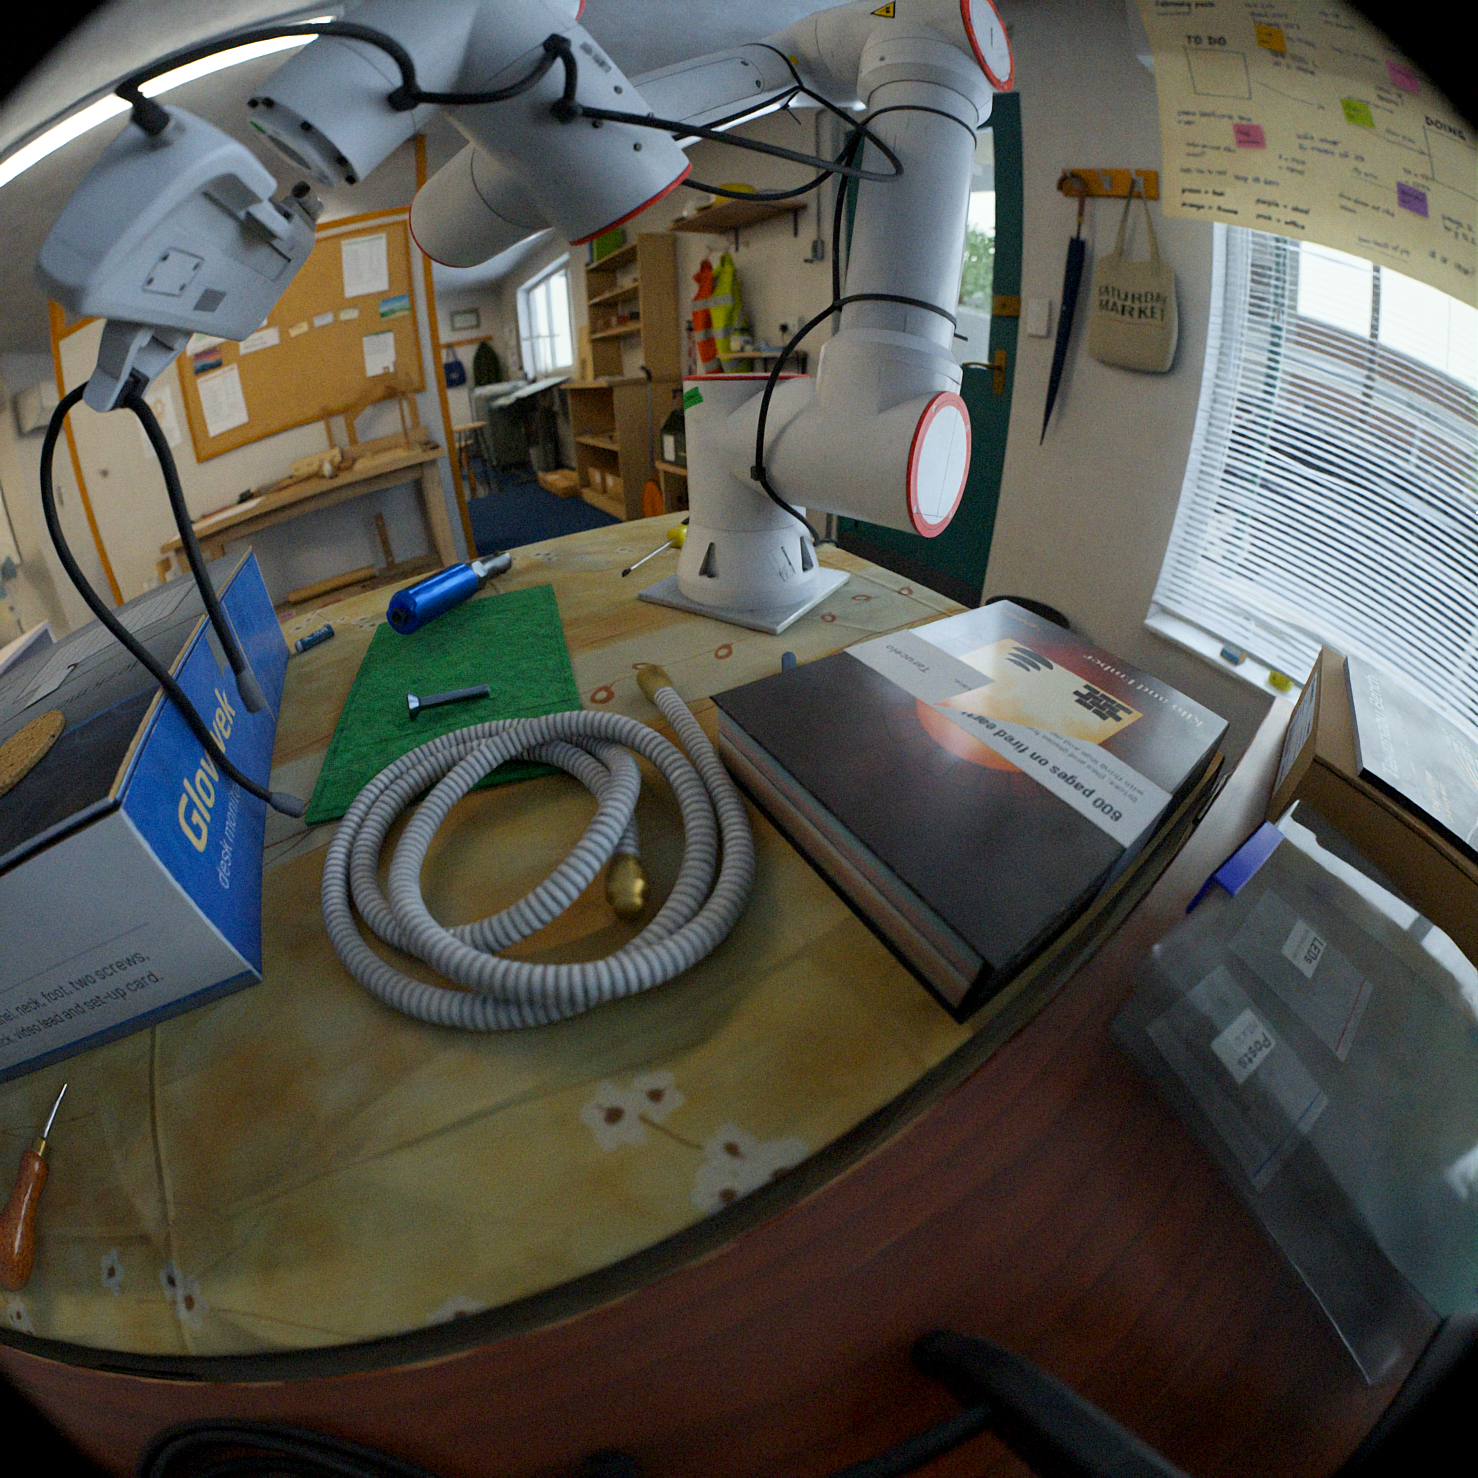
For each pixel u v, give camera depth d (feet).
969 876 0.734
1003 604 1.454
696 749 1.152
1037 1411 0.170
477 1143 0.583
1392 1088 0.382
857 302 1.121
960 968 0.692
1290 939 0.633
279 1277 0.362
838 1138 0.605
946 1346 0.311
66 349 3.125
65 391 3.486
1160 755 0.916
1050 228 3.435
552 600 1.903
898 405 1.150
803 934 0.858
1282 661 3.257
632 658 1.569
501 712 1.354
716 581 1.711
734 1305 0.419
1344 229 1.132
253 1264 0.363
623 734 1.097
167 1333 0.204
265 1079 0.599
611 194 0.609
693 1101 0.644
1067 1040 0.642
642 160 0.575
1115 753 0.927
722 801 1.029
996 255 4.182
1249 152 1.346
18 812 0.426
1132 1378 0.249
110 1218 0.305
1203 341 2.881
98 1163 0.369
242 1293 0.320
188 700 0.761
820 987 0.780
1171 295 2.814
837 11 0.682
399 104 0.346
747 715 1.049
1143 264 2.854
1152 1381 0.234
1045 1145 0.531
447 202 0.676
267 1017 0.685
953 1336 0.340
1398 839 0.555
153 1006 0.604
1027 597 5.643
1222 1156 0.444
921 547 6.984
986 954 0.634
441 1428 0.251
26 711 0.695
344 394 6.519
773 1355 0.368
